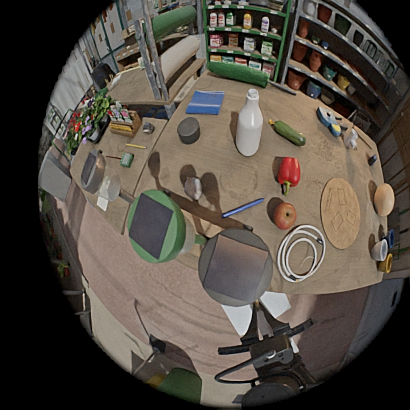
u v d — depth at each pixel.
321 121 0.592
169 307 0.930
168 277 1.049
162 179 0.469
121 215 0.459
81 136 0.466
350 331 0.646
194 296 1.004
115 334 0.569
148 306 0.893
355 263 0.358
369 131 1.556
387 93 0.925
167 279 1.040
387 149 1.148
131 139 0.596
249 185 0.471
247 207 0.437
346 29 0.608
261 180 0.478
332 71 1.184
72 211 1.104
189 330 0.850
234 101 0.612
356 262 0.358
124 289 0.910
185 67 0.736
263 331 0.452
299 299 0.987
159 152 0.508
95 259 0.951
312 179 0.485
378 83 0.979
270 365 0.070
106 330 0.535
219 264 0.099
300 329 0.141
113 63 1.947
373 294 0.795
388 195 0.341
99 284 0.831
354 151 0.555
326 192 0.463
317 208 0.446
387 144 1.142
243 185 0.470
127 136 0.600
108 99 0.578
